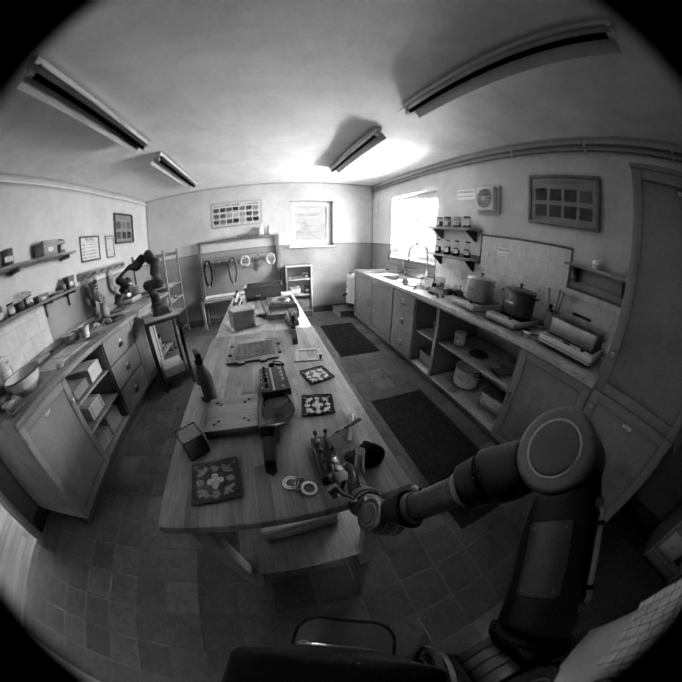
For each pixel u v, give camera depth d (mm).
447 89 824
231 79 760
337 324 4201
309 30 467
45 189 720
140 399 2018
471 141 1621
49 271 1056
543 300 1633
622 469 622
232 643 458
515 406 1433
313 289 4677
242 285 4204
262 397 957
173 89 659
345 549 879
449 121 1336
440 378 2418
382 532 325
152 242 3294
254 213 3754
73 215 1256
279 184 3685
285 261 4294
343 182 3924
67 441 799
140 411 1927
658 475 552
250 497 542
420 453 1678
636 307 597
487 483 217
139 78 423
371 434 781
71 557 437
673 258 344
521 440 205
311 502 546
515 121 1032
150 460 1424
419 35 468
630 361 652
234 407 837
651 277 487
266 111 1248
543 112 771
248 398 892
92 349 1246
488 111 1029
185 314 3863
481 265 2252
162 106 778
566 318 1181
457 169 2195
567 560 89
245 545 851
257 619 617
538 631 55
